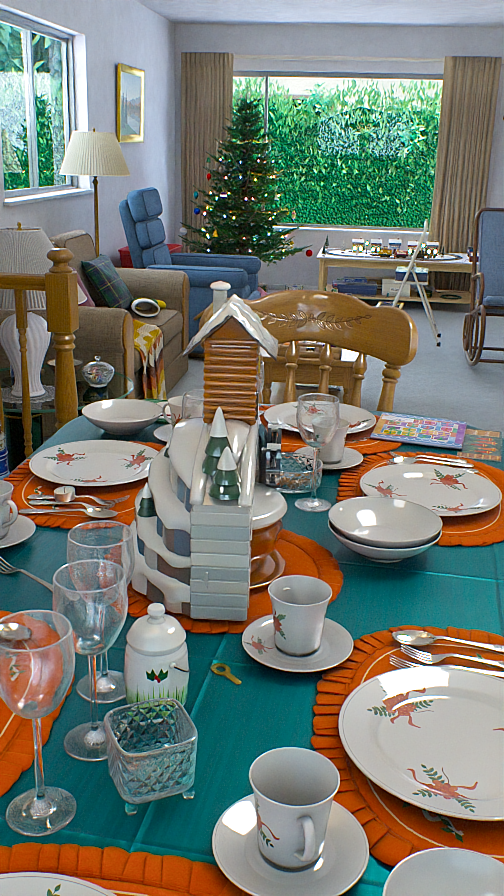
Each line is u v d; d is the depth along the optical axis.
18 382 3.592
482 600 1.357
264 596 1.341
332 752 1.002
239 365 1.288
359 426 2.106
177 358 5.362
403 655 1.196
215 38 8.379
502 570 1.455
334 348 4.273
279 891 0.804
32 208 5.233
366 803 0.924
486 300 5.659
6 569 1.412
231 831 0.872
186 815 0.908
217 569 1.231
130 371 4.280
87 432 2.079
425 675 1.116
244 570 1.229
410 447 2.038
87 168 5.349
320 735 1.034
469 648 1.217
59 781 0.951
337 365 4.281
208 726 1.047
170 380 5.211
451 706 1.075
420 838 0.880
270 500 1.365
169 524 1.254
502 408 5.118
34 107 5.392
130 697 1.041
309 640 1.169
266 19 7.911
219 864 0.824
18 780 0.951
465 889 0.802
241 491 1.206
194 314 5.875
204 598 1.246
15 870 0.828
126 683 1.042
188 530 1.238
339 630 1.234
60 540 1.519
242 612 1.250
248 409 1.307
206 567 1.231
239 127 7.796
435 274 8.300
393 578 1.418
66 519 1.591
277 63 8.373
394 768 0.962
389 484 1.775
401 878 0.793
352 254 8.159
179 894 0.807
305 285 8.990
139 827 0.891
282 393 4.705
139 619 1.042
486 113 8.153
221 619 1.257
